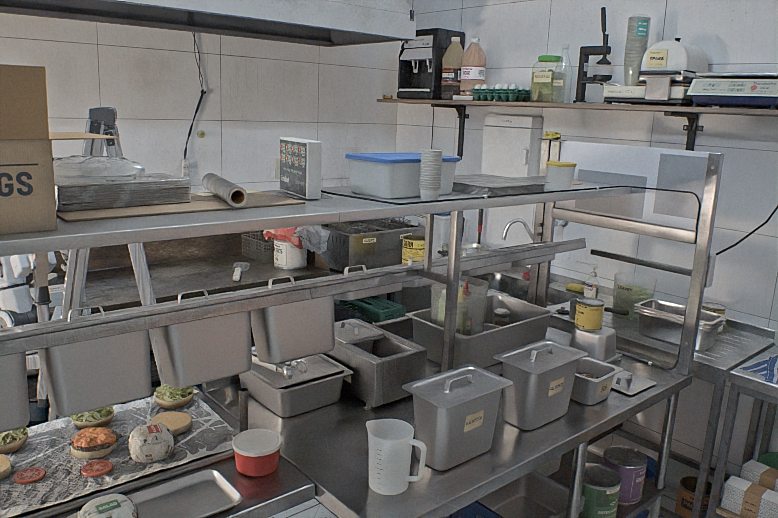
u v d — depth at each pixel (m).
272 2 2.782
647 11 2.959
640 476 2.315
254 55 3.606
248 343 1.663
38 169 1.145
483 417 1.683
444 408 1.548
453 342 1.921
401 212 1.666
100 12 3.037
